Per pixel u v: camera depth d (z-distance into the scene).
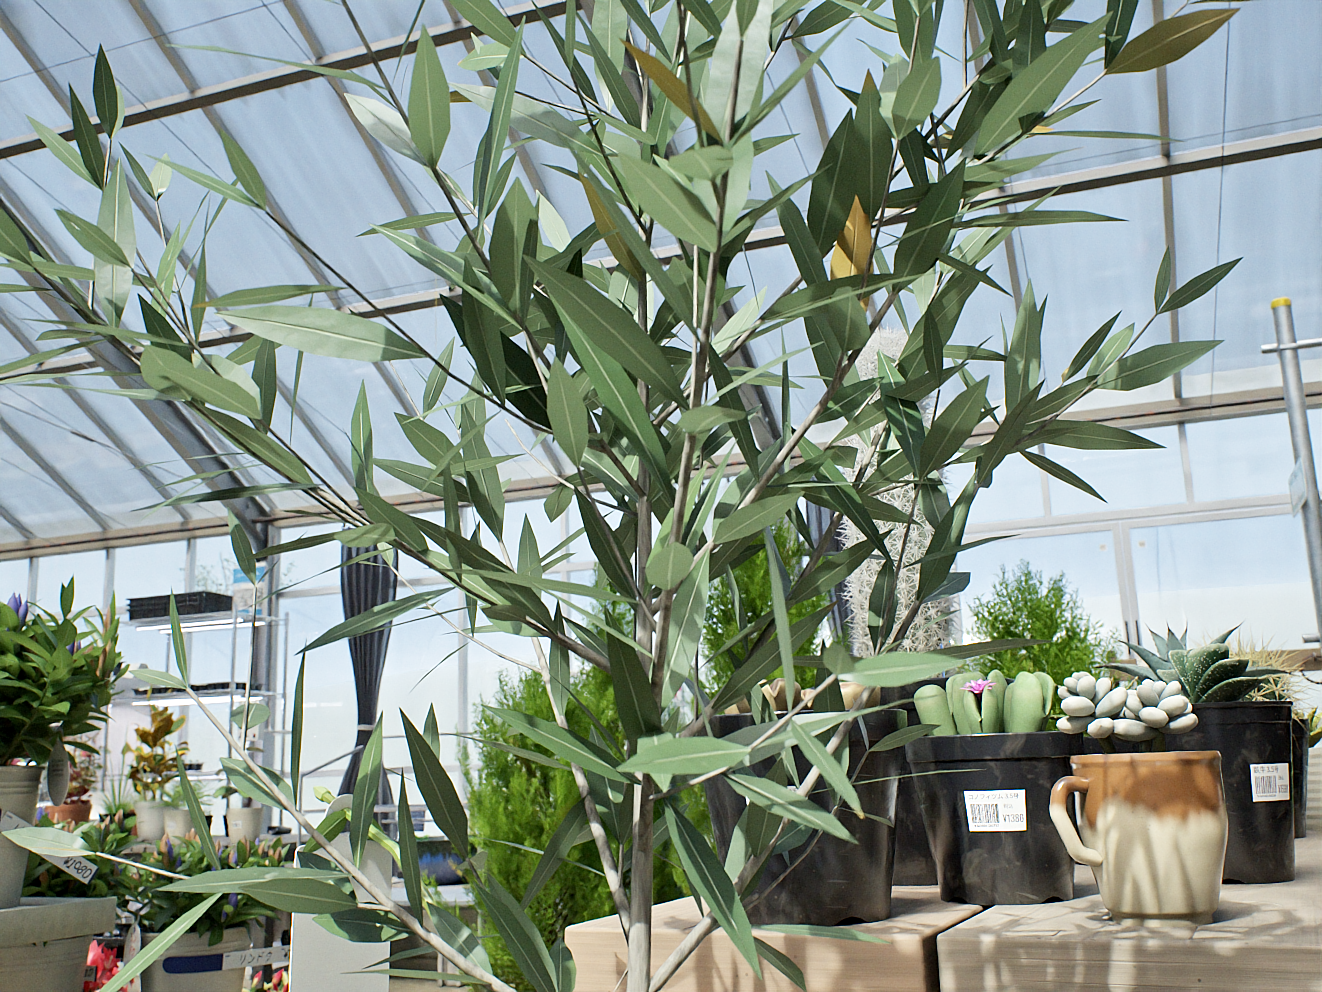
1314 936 0.551
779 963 0.425
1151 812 0.597
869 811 0.654
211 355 0.379
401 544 0.372
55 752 1.419
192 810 0.387
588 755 0.371
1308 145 4.493
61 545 7.402
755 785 0.311
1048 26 0.390
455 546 0.370
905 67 0.379
